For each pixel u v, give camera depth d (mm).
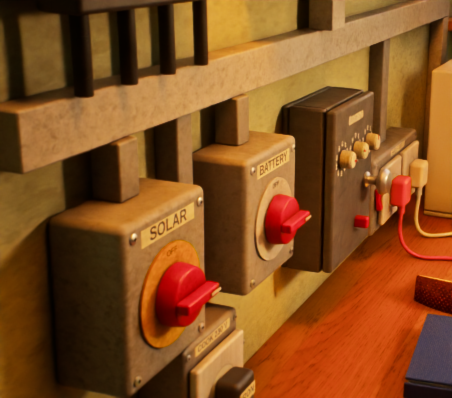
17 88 543
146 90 634
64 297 593
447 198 1408
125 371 596
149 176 698
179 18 713
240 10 815
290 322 1029
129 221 580
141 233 586
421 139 1573
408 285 1149
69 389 635
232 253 758
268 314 974
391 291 1127
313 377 909
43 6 520
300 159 944
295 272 1039
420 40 1475
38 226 577
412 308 1081
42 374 603
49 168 580
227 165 737
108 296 582
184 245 642
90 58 550
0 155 521
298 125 934
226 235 755
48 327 602
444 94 1364
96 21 609
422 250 1274
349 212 1008
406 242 1303
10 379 573
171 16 635
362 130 1017
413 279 1169
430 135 1389
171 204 623
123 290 579
